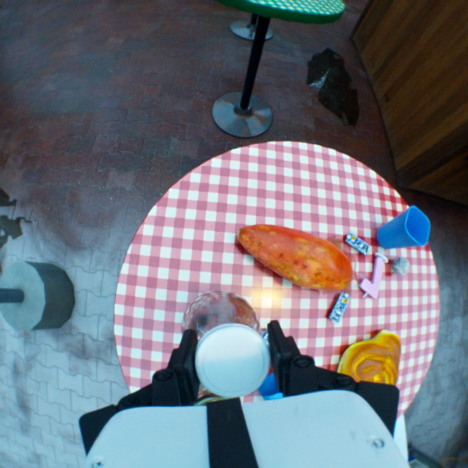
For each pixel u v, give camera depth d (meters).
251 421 0.063
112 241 1.408
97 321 1.281
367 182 0.466
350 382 0.085
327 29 2.256
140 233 0.394
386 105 1.822
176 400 0.084
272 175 0.444
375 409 0.068
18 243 1.321
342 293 0.393
